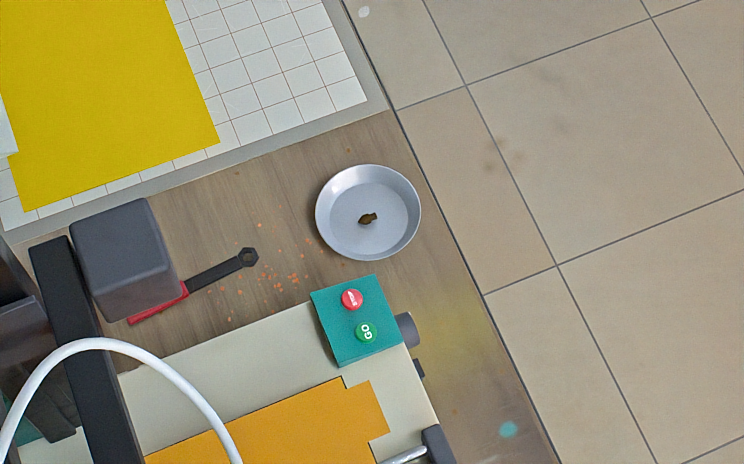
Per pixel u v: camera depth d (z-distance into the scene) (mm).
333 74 959
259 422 722
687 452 1642
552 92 1881
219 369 780
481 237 1769
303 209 908
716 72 1908
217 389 775
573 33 1930
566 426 1651
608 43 1924
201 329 864
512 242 1768
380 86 958
